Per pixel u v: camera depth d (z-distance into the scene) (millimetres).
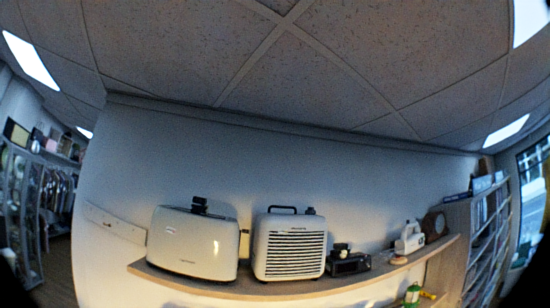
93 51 446
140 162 605
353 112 679
